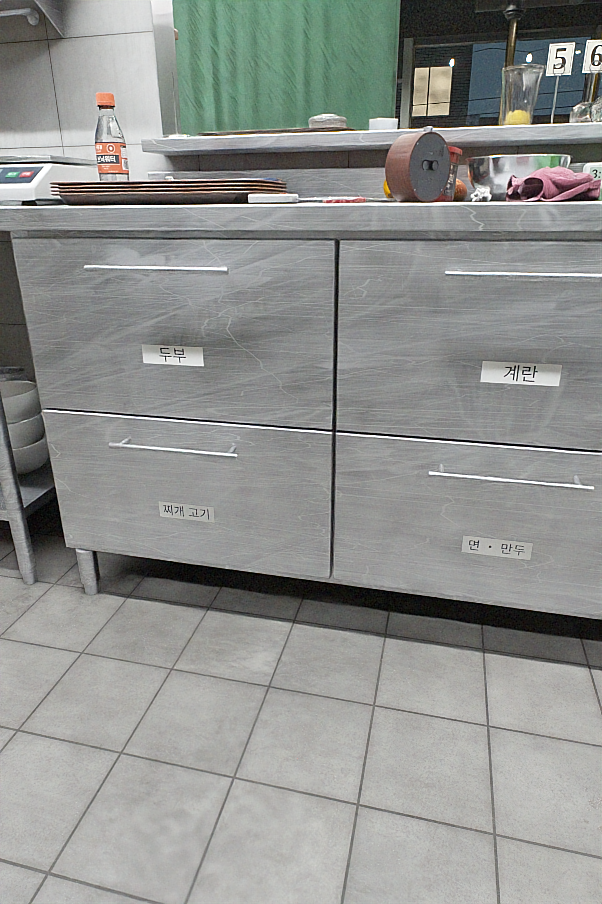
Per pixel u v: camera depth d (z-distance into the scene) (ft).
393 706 3.583
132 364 3.692
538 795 3.040
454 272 2.921
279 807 2.992
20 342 6.315
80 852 2.794
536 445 3.283
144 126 5.196
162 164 5.280
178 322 3.515
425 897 2.600
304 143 4.552
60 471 4.138
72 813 2.973
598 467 3.242
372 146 4.580
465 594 3.732
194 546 4.101
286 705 3.598
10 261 5.990
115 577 4.844
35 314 3.725
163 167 5.287
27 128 5.449
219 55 8.333
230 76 8.356
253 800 3.029
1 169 4.660
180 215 3.258
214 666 3.905
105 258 3.476
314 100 8.233
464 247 2.996
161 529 4.115
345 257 3.152
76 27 5.030
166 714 3.542
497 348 3.138
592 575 3.482
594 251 2.865
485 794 3.048
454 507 3.532
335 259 3.186
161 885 2.655
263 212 3.147
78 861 2.755
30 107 5.372
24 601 4.562
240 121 8.567
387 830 2.878
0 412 4.236
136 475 3.996
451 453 3.412
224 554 4.065
